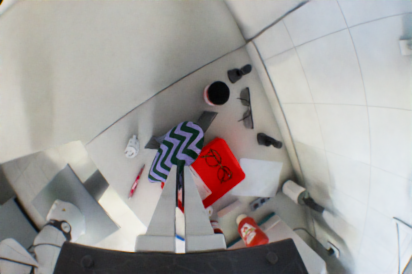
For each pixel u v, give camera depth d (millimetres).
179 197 535
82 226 514
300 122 468
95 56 395
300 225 749
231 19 473
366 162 283
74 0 328
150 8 406
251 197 620
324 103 340
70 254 52
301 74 362
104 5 365
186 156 155
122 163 475
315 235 741
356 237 399
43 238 307
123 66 424
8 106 318
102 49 396
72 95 397
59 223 399
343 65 241
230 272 62
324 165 449
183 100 488
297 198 545
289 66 385
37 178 1104
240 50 501
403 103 151
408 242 171
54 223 383
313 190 578
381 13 117
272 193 626
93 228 546
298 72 368
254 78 531
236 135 553
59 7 315
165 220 100
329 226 562
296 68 366
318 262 365
